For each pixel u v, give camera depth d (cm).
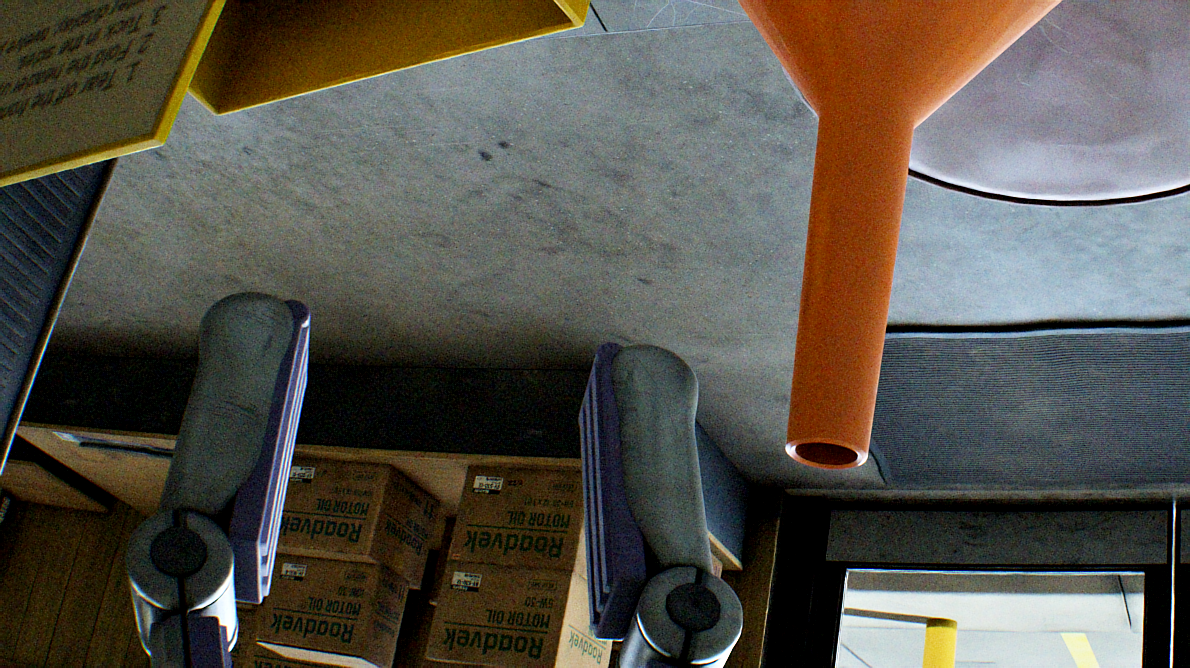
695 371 319.4
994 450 339.5
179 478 14.0
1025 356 293.3
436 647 295.9
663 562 15.3
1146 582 349.8
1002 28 36.3
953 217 250.1
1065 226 248.7
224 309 15.8
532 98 232.5
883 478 362.5
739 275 277.3
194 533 13.4
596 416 16.9
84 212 50.0
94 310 339.5
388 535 325.1
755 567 368.9
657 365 17.4
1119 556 354.6
